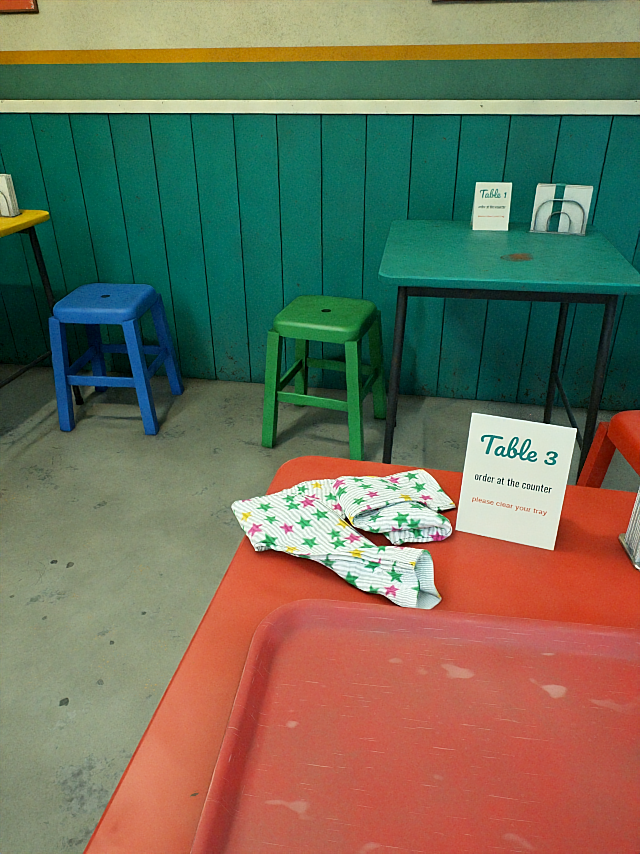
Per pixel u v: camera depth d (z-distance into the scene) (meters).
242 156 2.213
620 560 0.644
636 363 2.301
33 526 1.843
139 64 2.142
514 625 0.546
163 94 2.174
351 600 0.600
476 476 0.665
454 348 2.404
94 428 2.329
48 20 2.131
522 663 0.532
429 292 1.544
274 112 2.117
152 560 1.713
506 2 1.872
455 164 2.097
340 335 1.944
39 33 2.156
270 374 2.077
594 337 2.285
